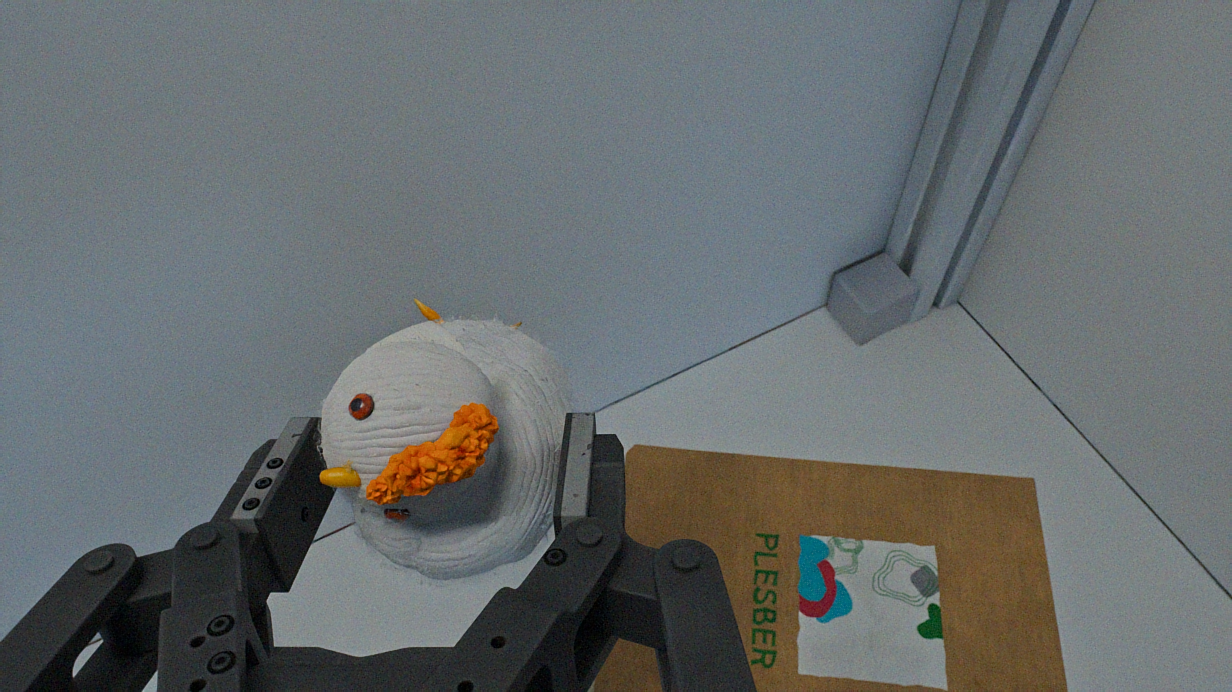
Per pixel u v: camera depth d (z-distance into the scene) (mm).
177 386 323
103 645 158
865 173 439
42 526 346
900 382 497
